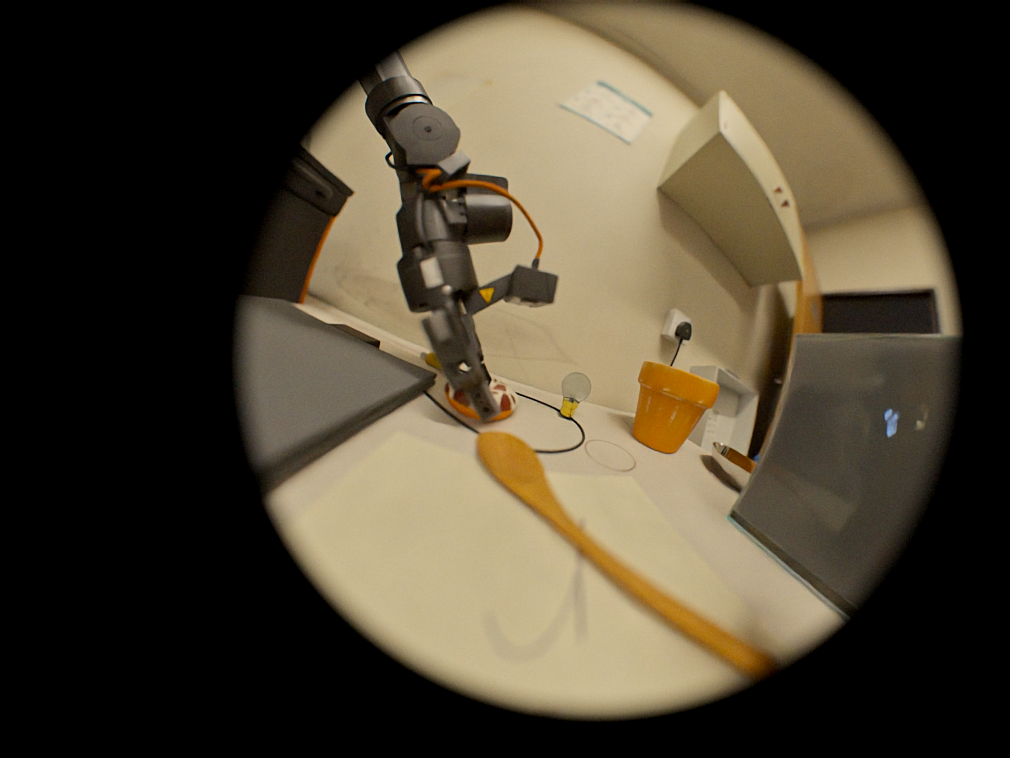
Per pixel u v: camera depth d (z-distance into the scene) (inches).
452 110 6.84
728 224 17.62
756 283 25.08
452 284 4.46
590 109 12.35
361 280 7.81
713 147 9.34
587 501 4.15
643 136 15.73
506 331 13.78
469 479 3.21
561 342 15.61
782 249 15.75
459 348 4.03
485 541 1.97
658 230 18.09
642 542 3.03
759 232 15.86
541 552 2.21
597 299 16.37
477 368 4.62
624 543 2.93
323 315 4.46
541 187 12.85
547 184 12.99
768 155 12.98
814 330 26.15
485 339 13.20
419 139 1.97
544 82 9.19
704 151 10.17
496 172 10.96
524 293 6.05
